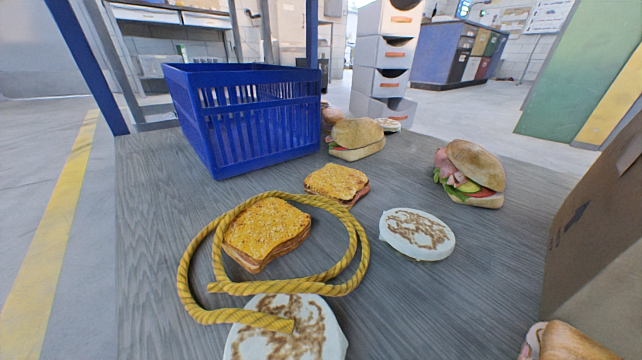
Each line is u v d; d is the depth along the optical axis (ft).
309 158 1.903
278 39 9.458
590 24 3.681
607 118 3.776
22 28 6.428
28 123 4.825
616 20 3.483
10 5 6.155
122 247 1.001
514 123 5.663
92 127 4.665
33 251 1.782
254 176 1.605
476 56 11.546
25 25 6.440
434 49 10.199
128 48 7.983
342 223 1.175
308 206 1.300
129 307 0.768
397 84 5.098
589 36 3.728
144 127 2.874
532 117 4.597
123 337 0.687
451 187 1.401
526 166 1.849
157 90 9.025
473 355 0.664
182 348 0.665
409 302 0.804
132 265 0.919
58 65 7.136
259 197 1.175
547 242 1.082
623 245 0.544
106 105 2.164
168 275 0.881
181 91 1.476
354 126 1.809
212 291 0.803
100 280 1.571
